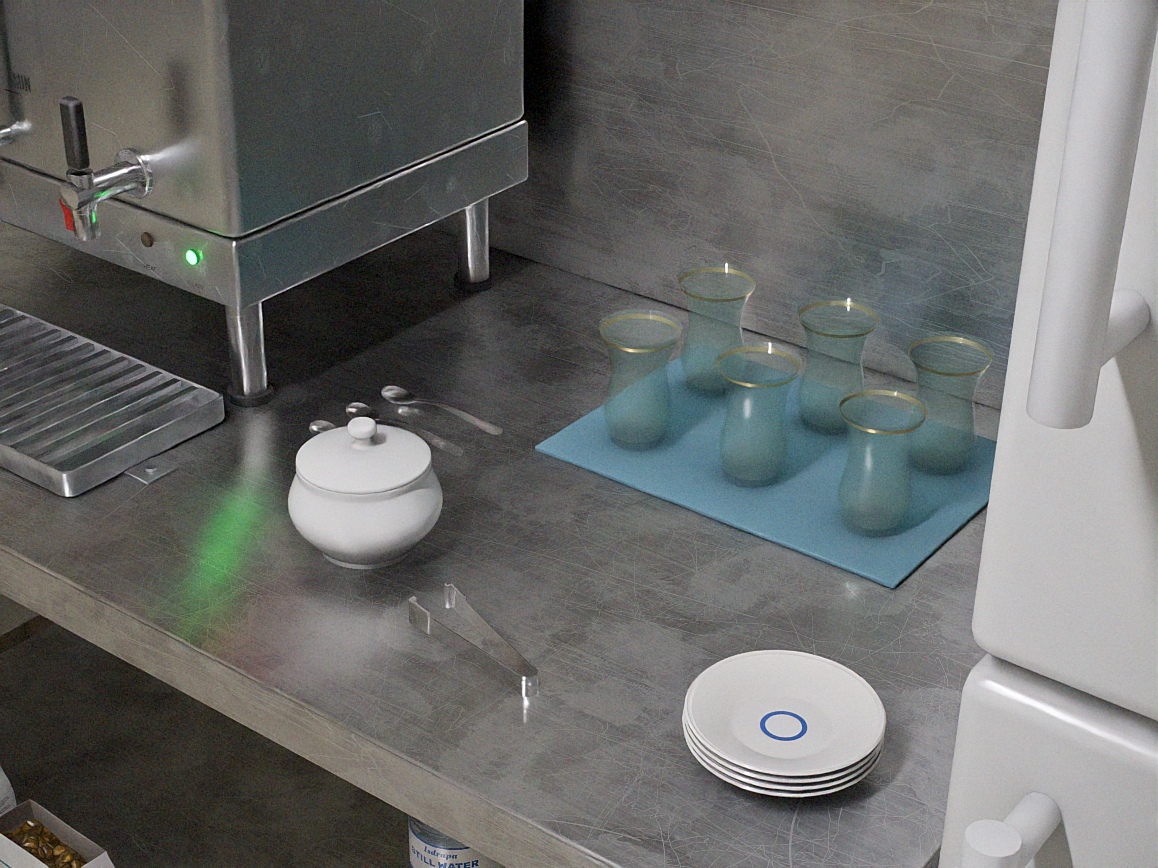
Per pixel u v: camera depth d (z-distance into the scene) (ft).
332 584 4.001
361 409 4.674
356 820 6.530
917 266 4.707
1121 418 2.207
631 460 4.457
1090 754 2.424
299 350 4.982
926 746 3.540
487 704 3.639
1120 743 2.398
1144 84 1.858
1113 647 2.338
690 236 5.114
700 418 4.646
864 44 4.555
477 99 4.936
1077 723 2.430
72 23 4.419
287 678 3.706
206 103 4.235
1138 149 2.066
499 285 5.362
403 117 4.717
